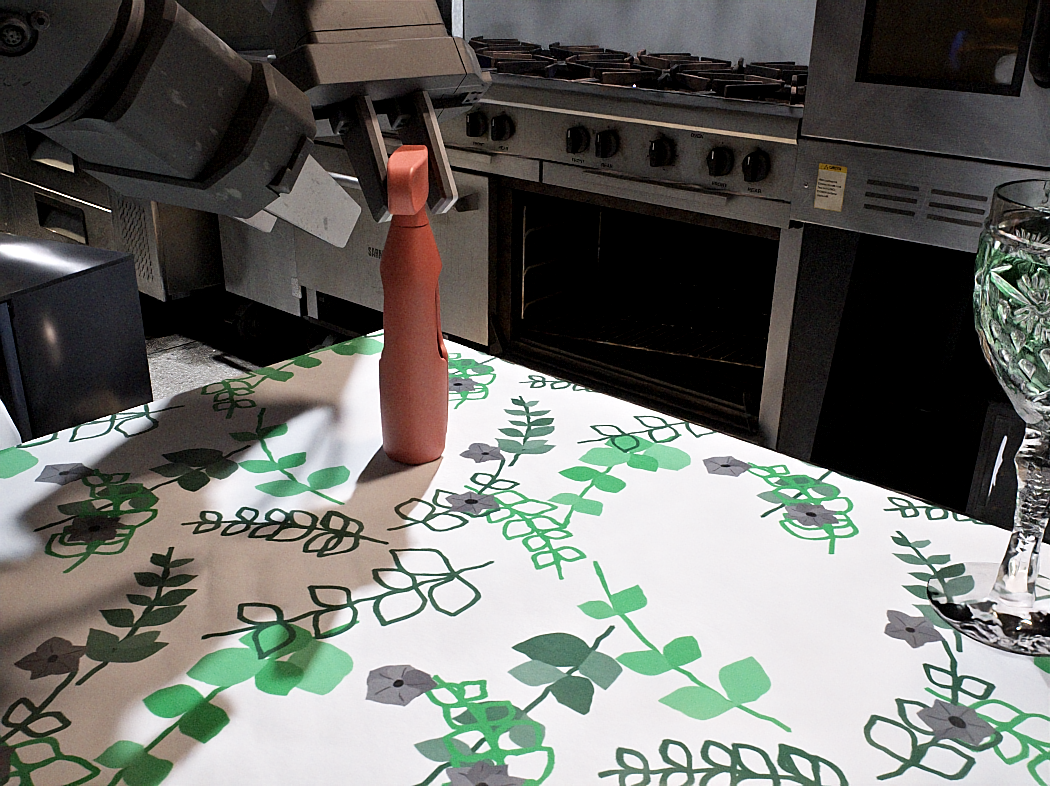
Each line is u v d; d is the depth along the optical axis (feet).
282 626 1.364
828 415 7.402
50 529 1.580
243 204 1.263
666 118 6.361
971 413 8.689
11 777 1.107
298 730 1.182
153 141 1.180
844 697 1.253
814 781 1.123
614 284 9.064
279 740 1.167
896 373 8.311
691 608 1.419
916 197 5.334
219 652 1.311
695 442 1.907
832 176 5.595
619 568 1.509
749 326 8.427
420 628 1.365
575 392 2.116
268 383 2.130
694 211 6.702
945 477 8.227
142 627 1.356
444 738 1.174
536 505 1.677
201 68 1.196
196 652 1.310
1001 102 4.927
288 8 1.713
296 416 1.981
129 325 7.032
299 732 1.179
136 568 1.485
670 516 1.652
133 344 7.098
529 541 1.574
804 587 1.472
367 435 1.909
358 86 1.709
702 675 1.286
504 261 7.938
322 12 1.712
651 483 1.755
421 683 1.262
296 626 1.364
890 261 7.521
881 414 9.227
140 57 1.148
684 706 1.232
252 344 10.717
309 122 1.270
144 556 1.515
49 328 6.420
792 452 6.487
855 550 1.567
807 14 8.060
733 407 6.982
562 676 1.280
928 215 5.318
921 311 8.027
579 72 7.603
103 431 1.904
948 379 8.768
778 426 6.765
